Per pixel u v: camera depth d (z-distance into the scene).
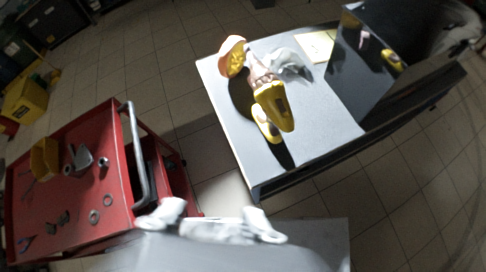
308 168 0.820
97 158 0.595
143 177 0.514
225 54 0.489
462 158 1.188
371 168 1.275
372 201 1.188
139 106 1.665
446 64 0.385
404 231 1.074
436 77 0.465
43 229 0.508
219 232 0.603
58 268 1.145
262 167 0.486
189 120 1.553
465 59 1.614
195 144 1.469
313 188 1.271
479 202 1.015
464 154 1.197
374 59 0.331
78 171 0.551
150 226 0.073
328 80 0.546
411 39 0.252
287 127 0.344
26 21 1.734
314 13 1.978
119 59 1.976
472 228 0.954
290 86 0.569
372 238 1.095
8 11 1.604
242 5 2.129
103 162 0.581
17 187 0.586
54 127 1.720
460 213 1.028
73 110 1.769
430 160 1.232
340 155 0.867
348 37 0.369
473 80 1.483
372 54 0.329
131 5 2.520
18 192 0.575
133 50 2.003
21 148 1.687
